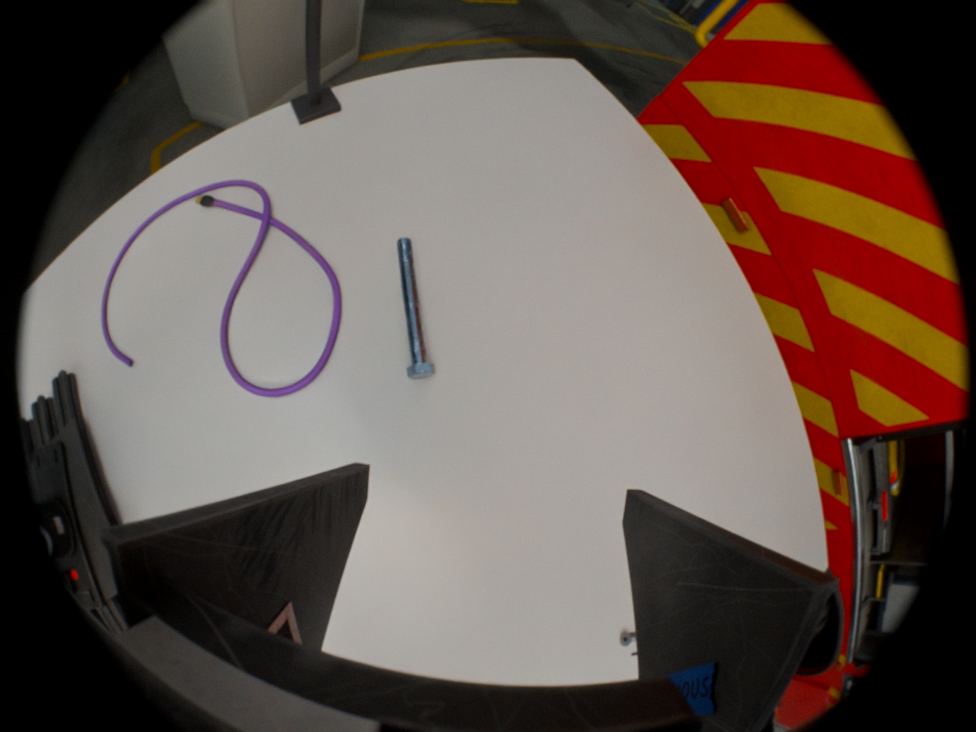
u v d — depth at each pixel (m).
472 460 0.349
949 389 0.294
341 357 0.330
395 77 0.410
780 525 0.471
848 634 0.647
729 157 0.611
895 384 0.449
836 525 0.711
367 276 0.351
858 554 0.622
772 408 0.499
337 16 0.929
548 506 0.361
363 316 0.343
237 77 0.781
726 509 0.433
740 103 0.494
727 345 0.483
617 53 2.087
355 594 0.292
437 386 0.352
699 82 0.539
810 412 0.726
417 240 0.372
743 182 0.620
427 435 0.341
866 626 0.652
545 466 0.368
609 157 0.486
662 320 0.448
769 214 0.607
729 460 0.447
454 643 0.307
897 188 0.278
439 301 0.367
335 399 0.322
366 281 0.350
